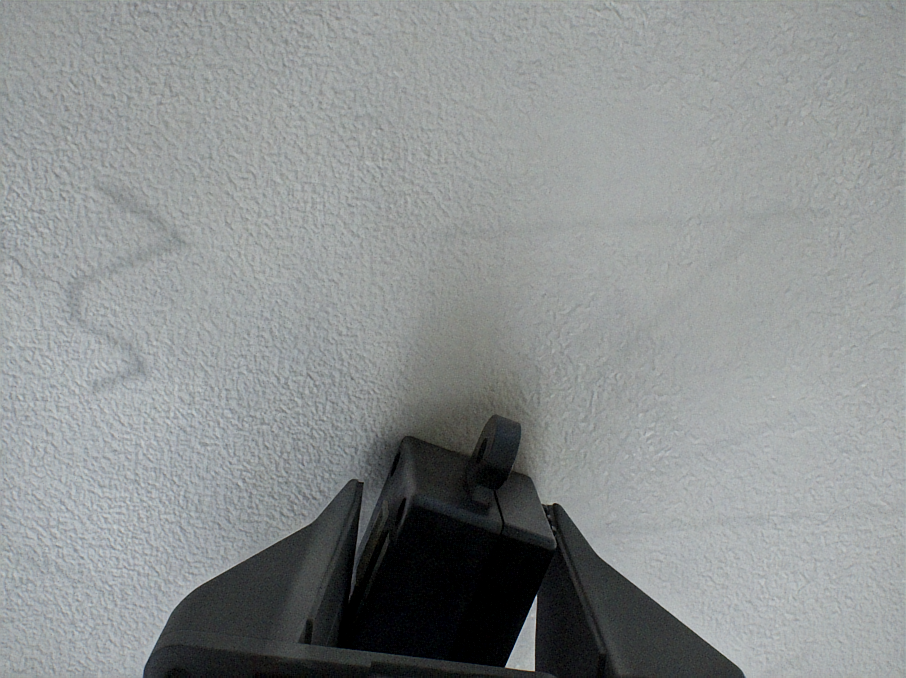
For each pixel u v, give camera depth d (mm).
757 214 276
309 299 274
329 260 272
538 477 285
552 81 267
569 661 233
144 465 279
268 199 269
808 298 281
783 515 291
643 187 273
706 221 276
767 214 276
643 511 288
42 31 259
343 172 269
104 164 265
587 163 271
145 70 262
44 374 273
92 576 284
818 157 274
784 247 278
